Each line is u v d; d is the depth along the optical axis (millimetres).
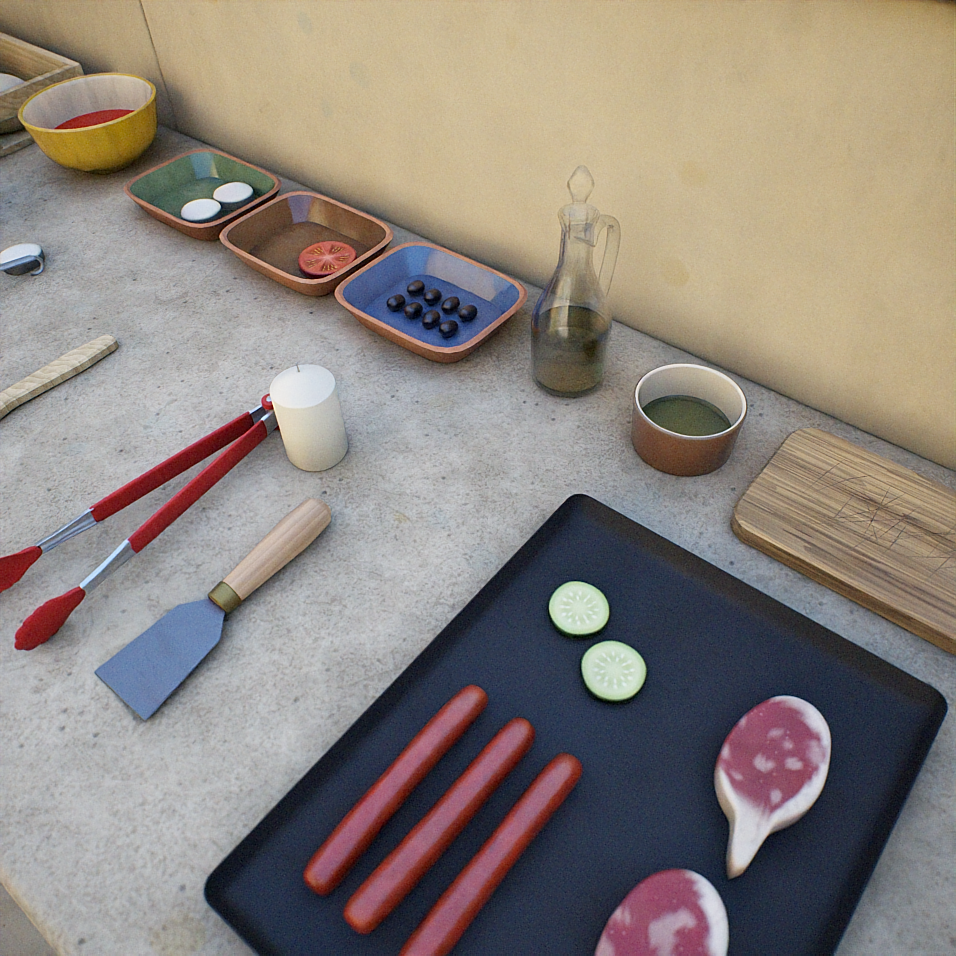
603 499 640
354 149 891
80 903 452
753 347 714
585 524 621
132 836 477
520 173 763
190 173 974
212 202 919
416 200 877
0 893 1277
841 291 629
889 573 566
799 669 537
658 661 543
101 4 1030
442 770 498
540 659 547
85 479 667
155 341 784
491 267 854
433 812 460
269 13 846
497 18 677
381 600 583
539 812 459
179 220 871
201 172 980
